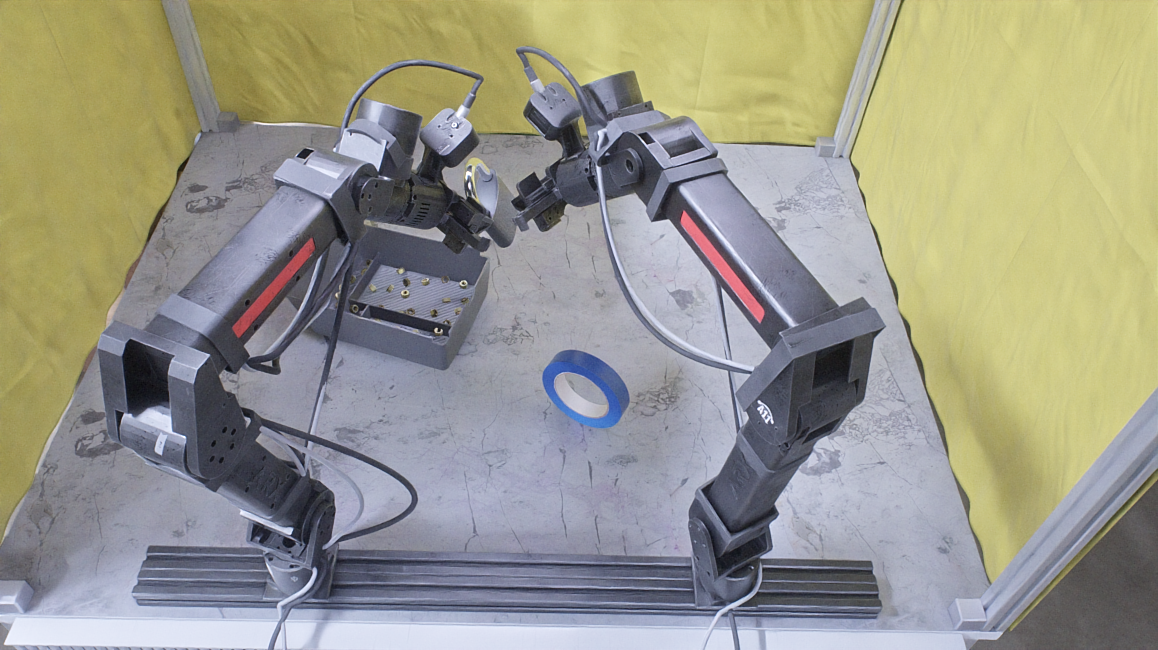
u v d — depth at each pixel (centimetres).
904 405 126.4
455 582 101.5
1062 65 97.1
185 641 98.7
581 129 164.5
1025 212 103.8
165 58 145.3
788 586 103.4
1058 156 97.5
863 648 102.3
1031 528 99.7
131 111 133.8
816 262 145.5
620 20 148.0
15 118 106.0
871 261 146.4
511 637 101.0
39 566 103.3
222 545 106.3
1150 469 79.2
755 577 104.0
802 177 160.6
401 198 89.5
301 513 91.5
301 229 75.4
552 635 101.4
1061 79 97.3
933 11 131.1
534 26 149.1
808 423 72.7
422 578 101.7
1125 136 86.0
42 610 99.8
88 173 123.1
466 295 135.6
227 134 159.9
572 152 93.4
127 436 69.0
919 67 135.7
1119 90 87.0
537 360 128.3
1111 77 88.6
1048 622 182.9
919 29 135.4
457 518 110.4
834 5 146.8
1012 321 106.2
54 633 98.5
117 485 111.0
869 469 118.7
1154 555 194.8
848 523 113.0
